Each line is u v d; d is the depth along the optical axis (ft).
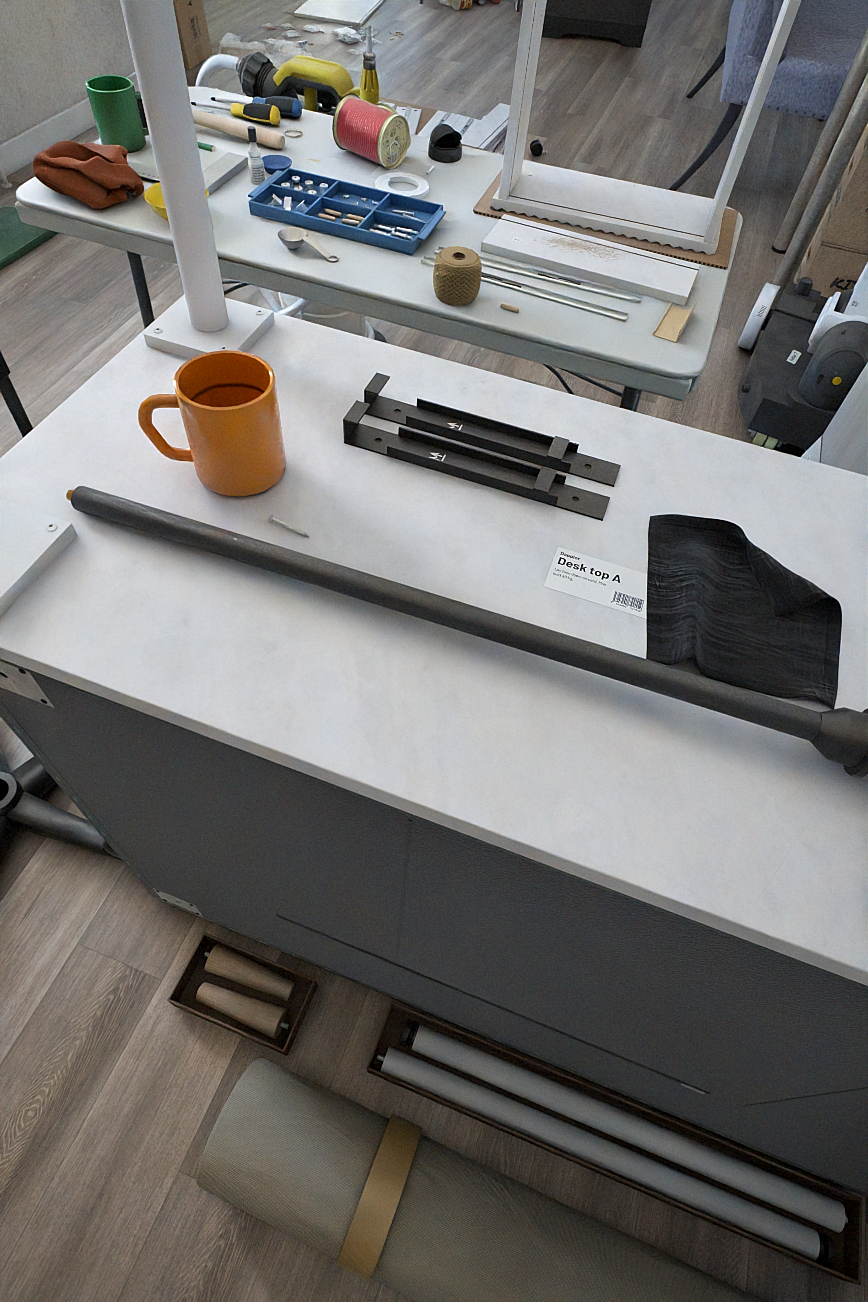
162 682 1.761
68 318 7.544
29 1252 3.336
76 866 4.347
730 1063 2.600
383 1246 3.066
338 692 1.778
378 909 2.669
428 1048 3.800
